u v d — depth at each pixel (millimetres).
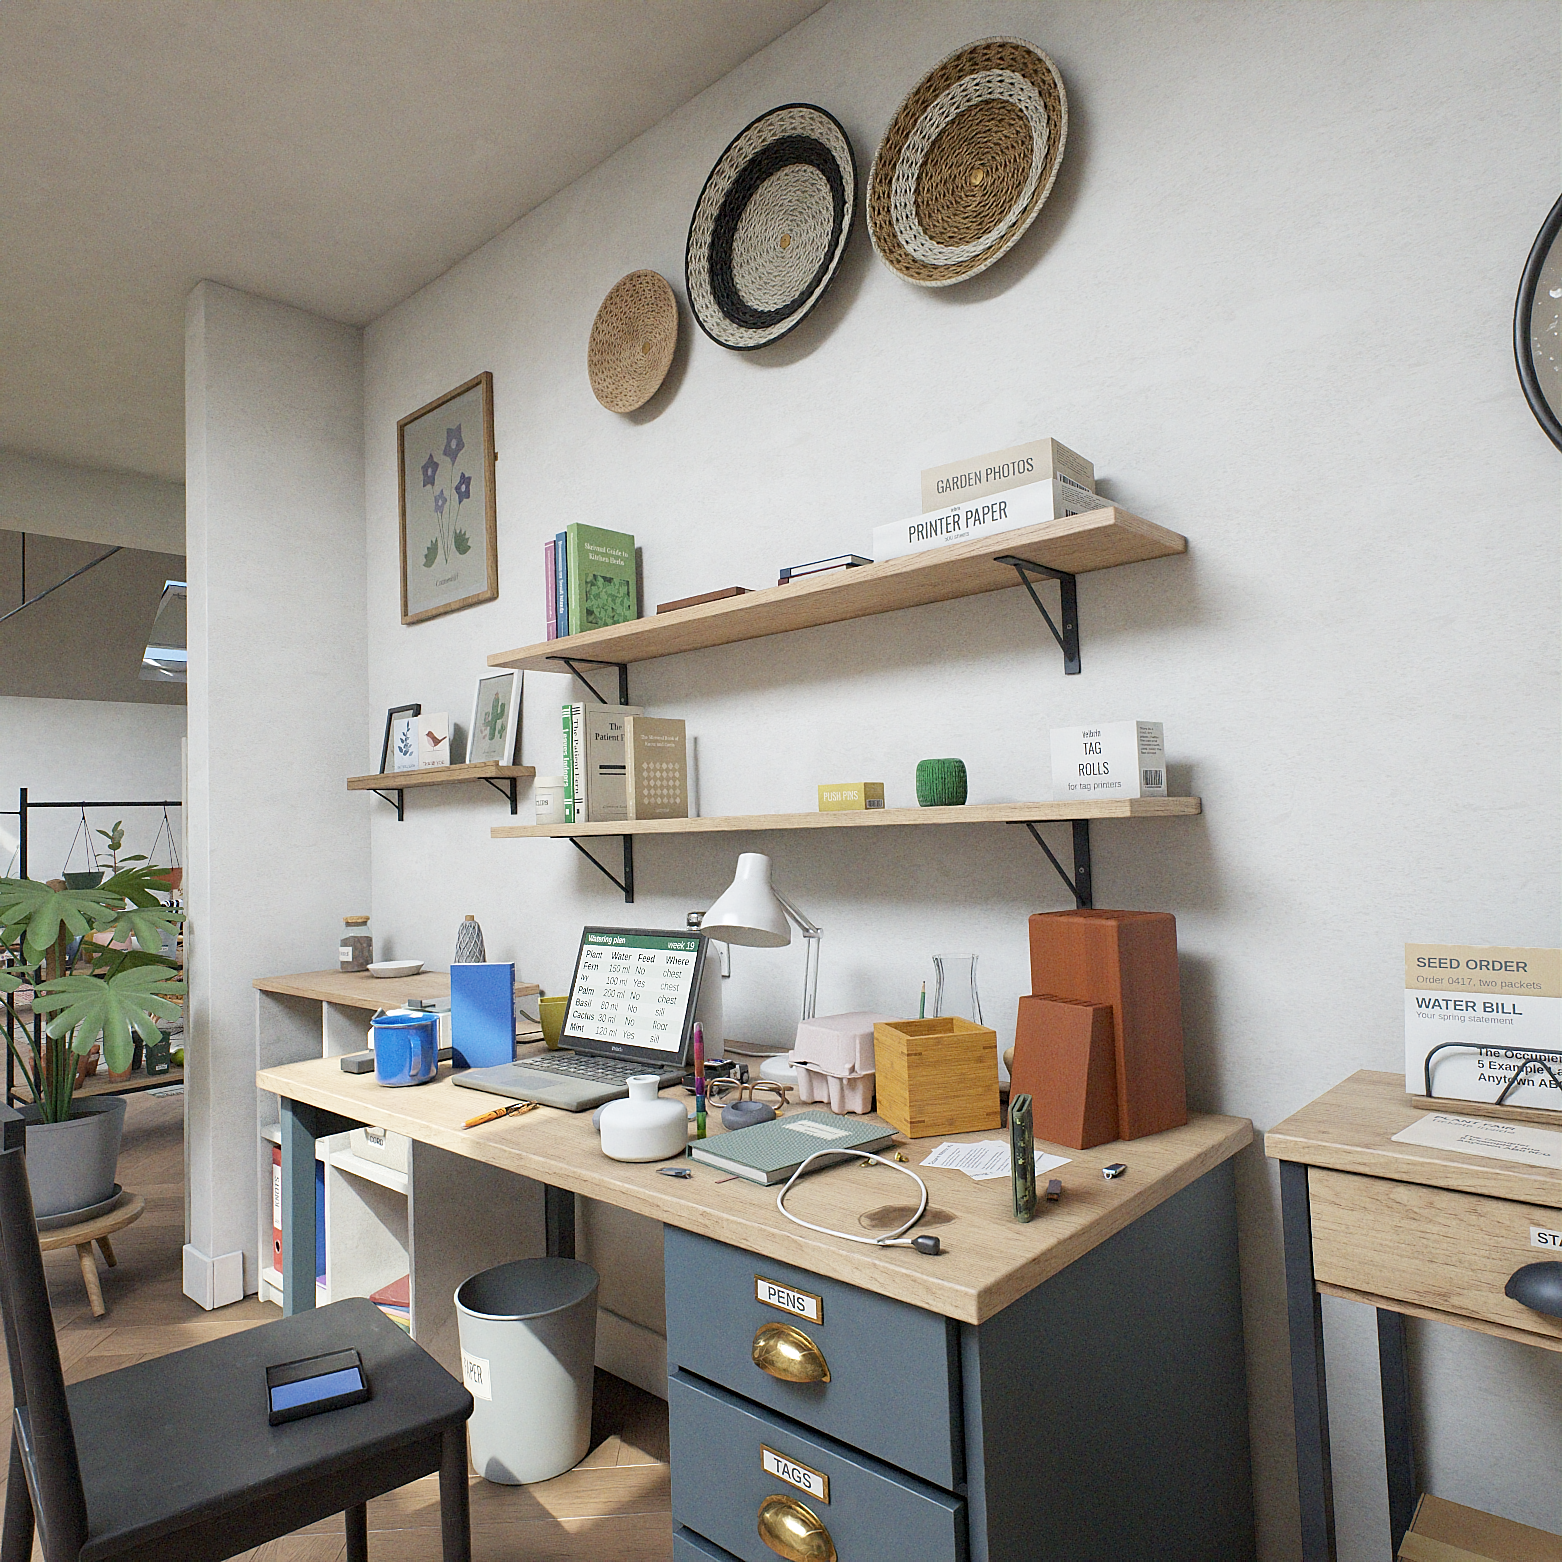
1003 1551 963
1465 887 1269
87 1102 2918
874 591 1673
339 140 2295
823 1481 1045
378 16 1953
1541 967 1114
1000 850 1690
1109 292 1581
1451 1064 1138
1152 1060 1363
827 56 1956
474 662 2716
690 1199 1178
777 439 2025
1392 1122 1096
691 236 2104
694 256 2106
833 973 1914
